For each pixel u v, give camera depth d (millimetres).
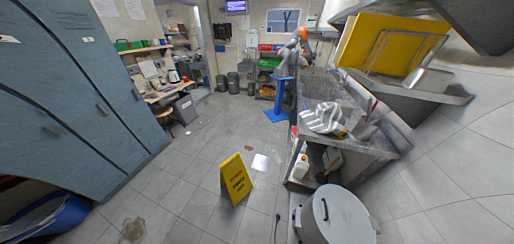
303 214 737
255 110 2524
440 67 478
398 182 594
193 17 2607
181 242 849
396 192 592
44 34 573
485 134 334
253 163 1483
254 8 2184
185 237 877
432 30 460
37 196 831
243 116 2332
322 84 1851
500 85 324
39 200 814
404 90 437
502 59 328
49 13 575
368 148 648
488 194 314
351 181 923
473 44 340
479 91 357
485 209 315
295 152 880
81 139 807
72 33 659
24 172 595
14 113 545
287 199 1146
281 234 920
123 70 999
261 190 1215
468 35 328
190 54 3231
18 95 551
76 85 728
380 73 692
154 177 1275
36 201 807
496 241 299
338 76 1675
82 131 798
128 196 1087
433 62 509
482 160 332
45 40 579
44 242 779
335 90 1404
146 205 1040
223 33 2532
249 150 1649
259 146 1713
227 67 3128
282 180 1307
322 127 747
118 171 1081
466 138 370
